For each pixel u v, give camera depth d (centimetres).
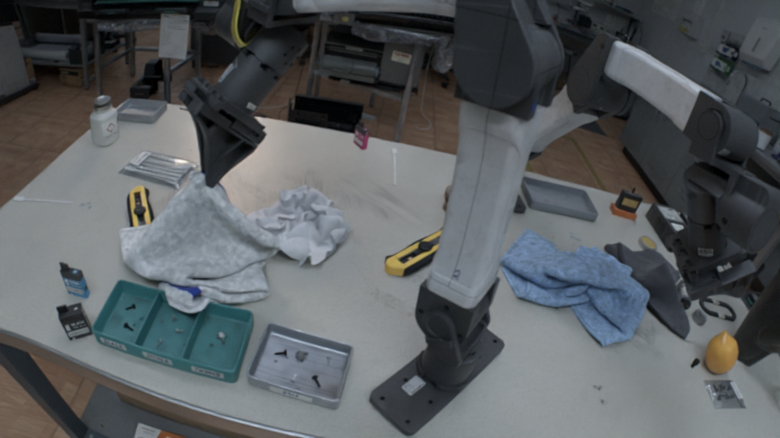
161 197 68.6
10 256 49.0
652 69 45.5
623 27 409.6
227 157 48.9
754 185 32.0
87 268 52.4
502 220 37.2
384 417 46.4
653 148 299.3
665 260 83.0
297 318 55.3
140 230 57.6
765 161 175.8
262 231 55.0
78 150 74.3
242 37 45.6
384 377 50.8
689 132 39.4
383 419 46.1
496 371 54.3
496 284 44.7
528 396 51.7
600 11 440.1
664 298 69.3
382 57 247.4
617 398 52.8
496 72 28.6
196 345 47.9
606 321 63.9
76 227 57.9
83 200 63.2
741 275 39.9
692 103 38.6
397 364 52.7
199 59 288.9
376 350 53.8
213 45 314.0
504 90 28.9
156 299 49.2
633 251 83.1
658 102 45.0
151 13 216.9
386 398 46.9
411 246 68.7
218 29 46.5
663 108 44.2
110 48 290.3
